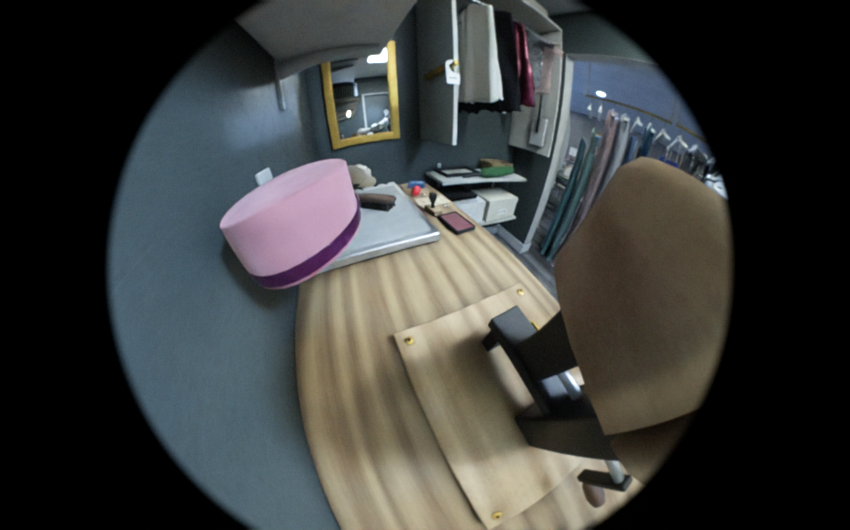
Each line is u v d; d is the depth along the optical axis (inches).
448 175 41.79
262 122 7.65
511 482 3.21
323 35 4.58
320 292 13.06
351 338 10.39
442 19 8.95
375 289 13.25
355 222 6.60
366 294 12.92
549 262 64.14
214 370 2.71
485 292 12.74
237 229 3.06
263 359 5.97
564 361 3.50
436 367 8.34
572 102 63.15
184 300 2.31
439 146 42.59
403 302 12.38
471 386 7.46
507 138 45.69
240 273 6.19
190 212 2.76
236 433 1.99
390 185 26.75
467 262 15.06
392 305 12.22
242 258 3.84
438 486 3.99
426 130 34.46
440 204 23.23
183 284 2.38
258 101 6.02
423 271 14.45
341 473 4.21
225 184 4.96
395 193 23.89
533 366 4.89
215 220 4.44
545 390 4.54
